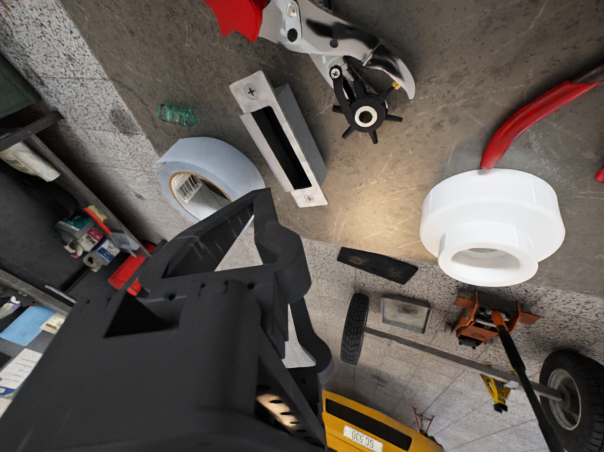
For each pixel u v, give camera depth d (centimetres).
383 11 16.6
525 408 249.3
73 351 5.1
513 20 15.2
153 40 23.6
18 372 243.7
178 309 7.7
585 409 145.6
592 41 15.0
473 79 17.4
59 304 199.4
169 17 21.7
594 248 23.0
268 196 13.2
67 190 214.8
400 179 24.4
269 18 17.9
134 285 275.3
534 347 180.1
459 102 18.5
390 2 16.3
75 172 238.6
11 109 167.1
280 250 8.6
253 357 5.5
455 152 21.0
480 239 19.0
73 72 151.6
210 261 10.9
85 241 247.1
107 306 5.6
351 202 28.6
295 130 21.8
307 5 16.8
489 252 22.0
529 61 16.1
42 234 237.5
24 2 131.8
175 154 28.1
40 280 189.9
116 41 25.1
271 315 7.2
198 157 27.0
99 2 23.1
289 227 36.0
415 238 29.0
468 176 21.3
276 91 21.1
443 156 21.5
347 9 17.1
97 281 285.6
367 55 17.6
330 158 25.4
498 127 18.9
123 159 196.2
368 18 17.1
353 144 23.5
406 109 20.0
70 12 24.8
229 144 28.8
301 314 16.2
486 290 157.2
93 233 251.9
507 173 20.3
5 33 150.2
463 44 16.5
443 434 422.4
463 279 22.3
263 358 6.1
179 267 9.4
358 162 24.7
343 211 30.0
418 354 253.9
